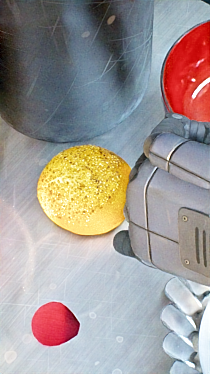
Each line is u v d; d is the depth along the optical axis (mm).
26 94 580
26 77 556
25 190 636
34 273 602
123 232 486
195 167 384
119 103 623
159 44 690
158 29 698
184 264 398
